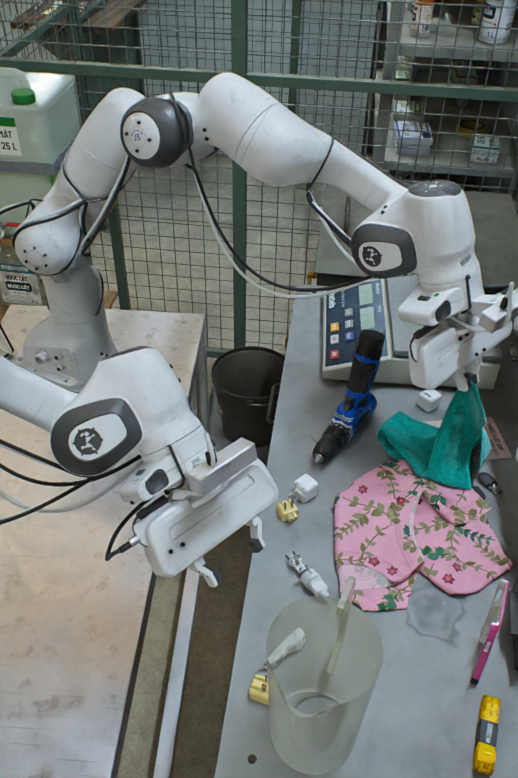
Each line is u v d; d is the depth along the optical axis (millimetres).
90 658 1063
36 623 1105
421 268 1035
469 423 1186
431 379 1057
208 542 926
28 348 1530
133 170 1258
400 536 1122
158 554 888
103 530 1240
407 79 2559
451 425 1173
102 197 1269
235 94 1069
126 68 2067
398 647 997
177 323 1701
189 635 1795
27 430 1421
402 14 1929
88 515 1264
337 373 1396
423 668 974
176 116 1081
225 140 1090
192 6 3832
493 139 2214
